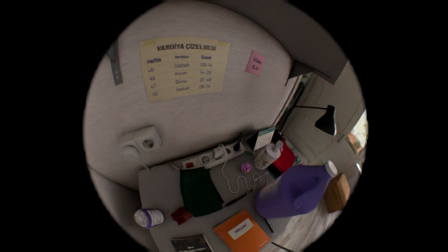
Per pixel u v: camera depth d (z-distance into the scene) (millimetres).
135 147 163
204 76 190
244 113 386
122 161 181
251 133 590
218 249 109
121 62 54
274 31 120
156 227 115
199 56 147
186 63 145
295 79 405
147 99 147
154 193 213
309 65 216
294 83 433
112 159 140
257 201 238
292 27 65
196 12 61
